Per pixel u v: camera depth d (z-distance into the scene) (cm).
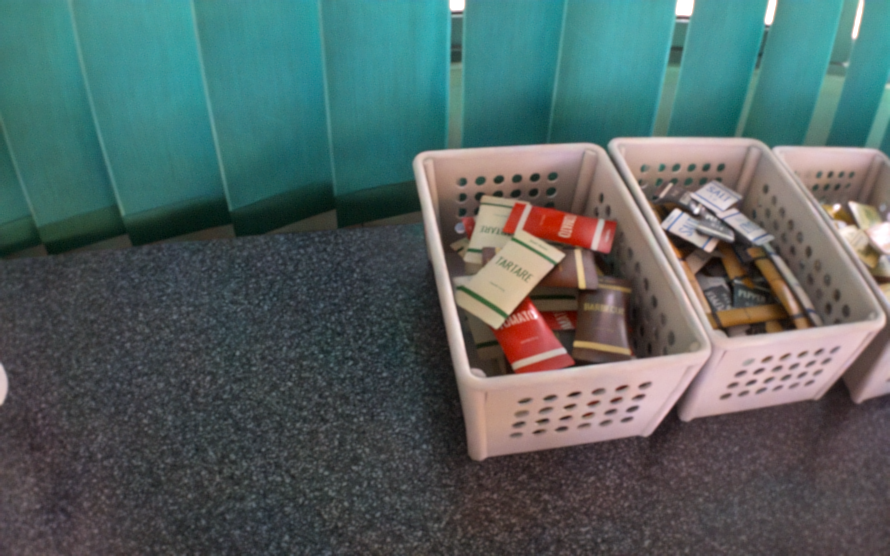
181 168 69.3
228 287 62.0
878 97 74.7
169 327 58.2
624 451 50.2
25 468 46.6
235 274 63.3
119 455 48.5
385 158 72.0
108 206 71.1
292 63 63.8
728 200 60.9
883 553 41.8
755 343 43.9
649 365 42.4
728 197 61.3
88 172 67.7
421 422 52.0
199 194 71.9
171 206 71.3
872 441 49.9
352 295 61.6
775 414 52.4
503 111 70.0
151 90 62.2
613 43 65.5
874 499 45.7
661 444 50.6
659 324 49.9
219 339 57.4
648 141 61.7
